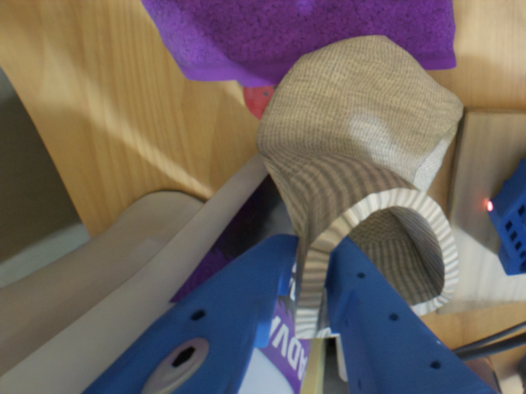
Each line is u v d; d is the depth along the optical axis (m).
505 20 0.141
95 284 0.061
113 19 0.087
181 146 0.106
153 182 0.103
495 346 0.075
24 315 0.055
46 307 0.057
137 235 0.076
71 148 0.089
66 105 0.086
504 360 0.199
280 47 0.104
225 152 0.113
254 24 0.097
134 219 0.084
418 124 0.107
